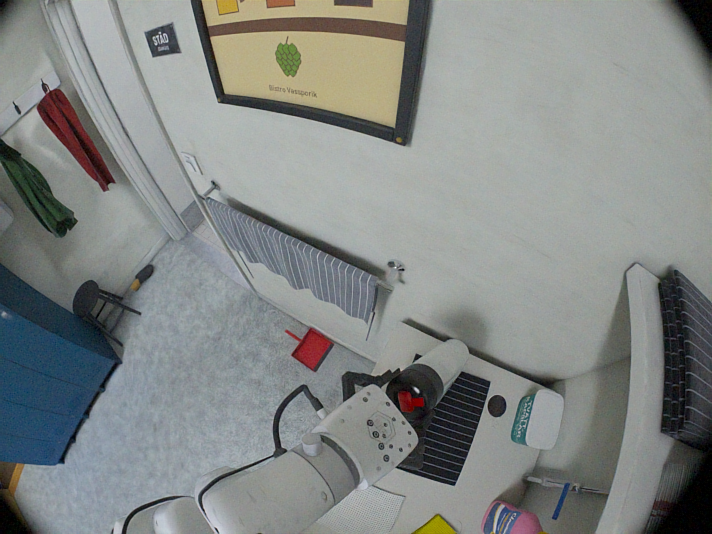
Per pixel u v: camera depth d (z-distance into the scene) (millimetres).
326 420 250
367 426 255
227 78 429
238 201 836
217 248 2052
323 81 354
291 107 409
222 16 314
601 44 132
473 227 431
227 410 1377
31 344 753
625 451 133
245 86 428
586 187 257
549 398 536
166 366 1505
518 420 571
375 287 665
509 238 401
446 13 207
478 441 575
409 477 537
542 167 282
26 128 685
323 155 489
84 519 694
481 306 586
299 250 682
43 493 665
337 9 252
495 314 579
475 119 292
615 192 230
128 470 1046
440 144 350
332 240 715
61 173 1018
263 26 310
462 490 499
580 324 429
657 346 176
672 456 89
